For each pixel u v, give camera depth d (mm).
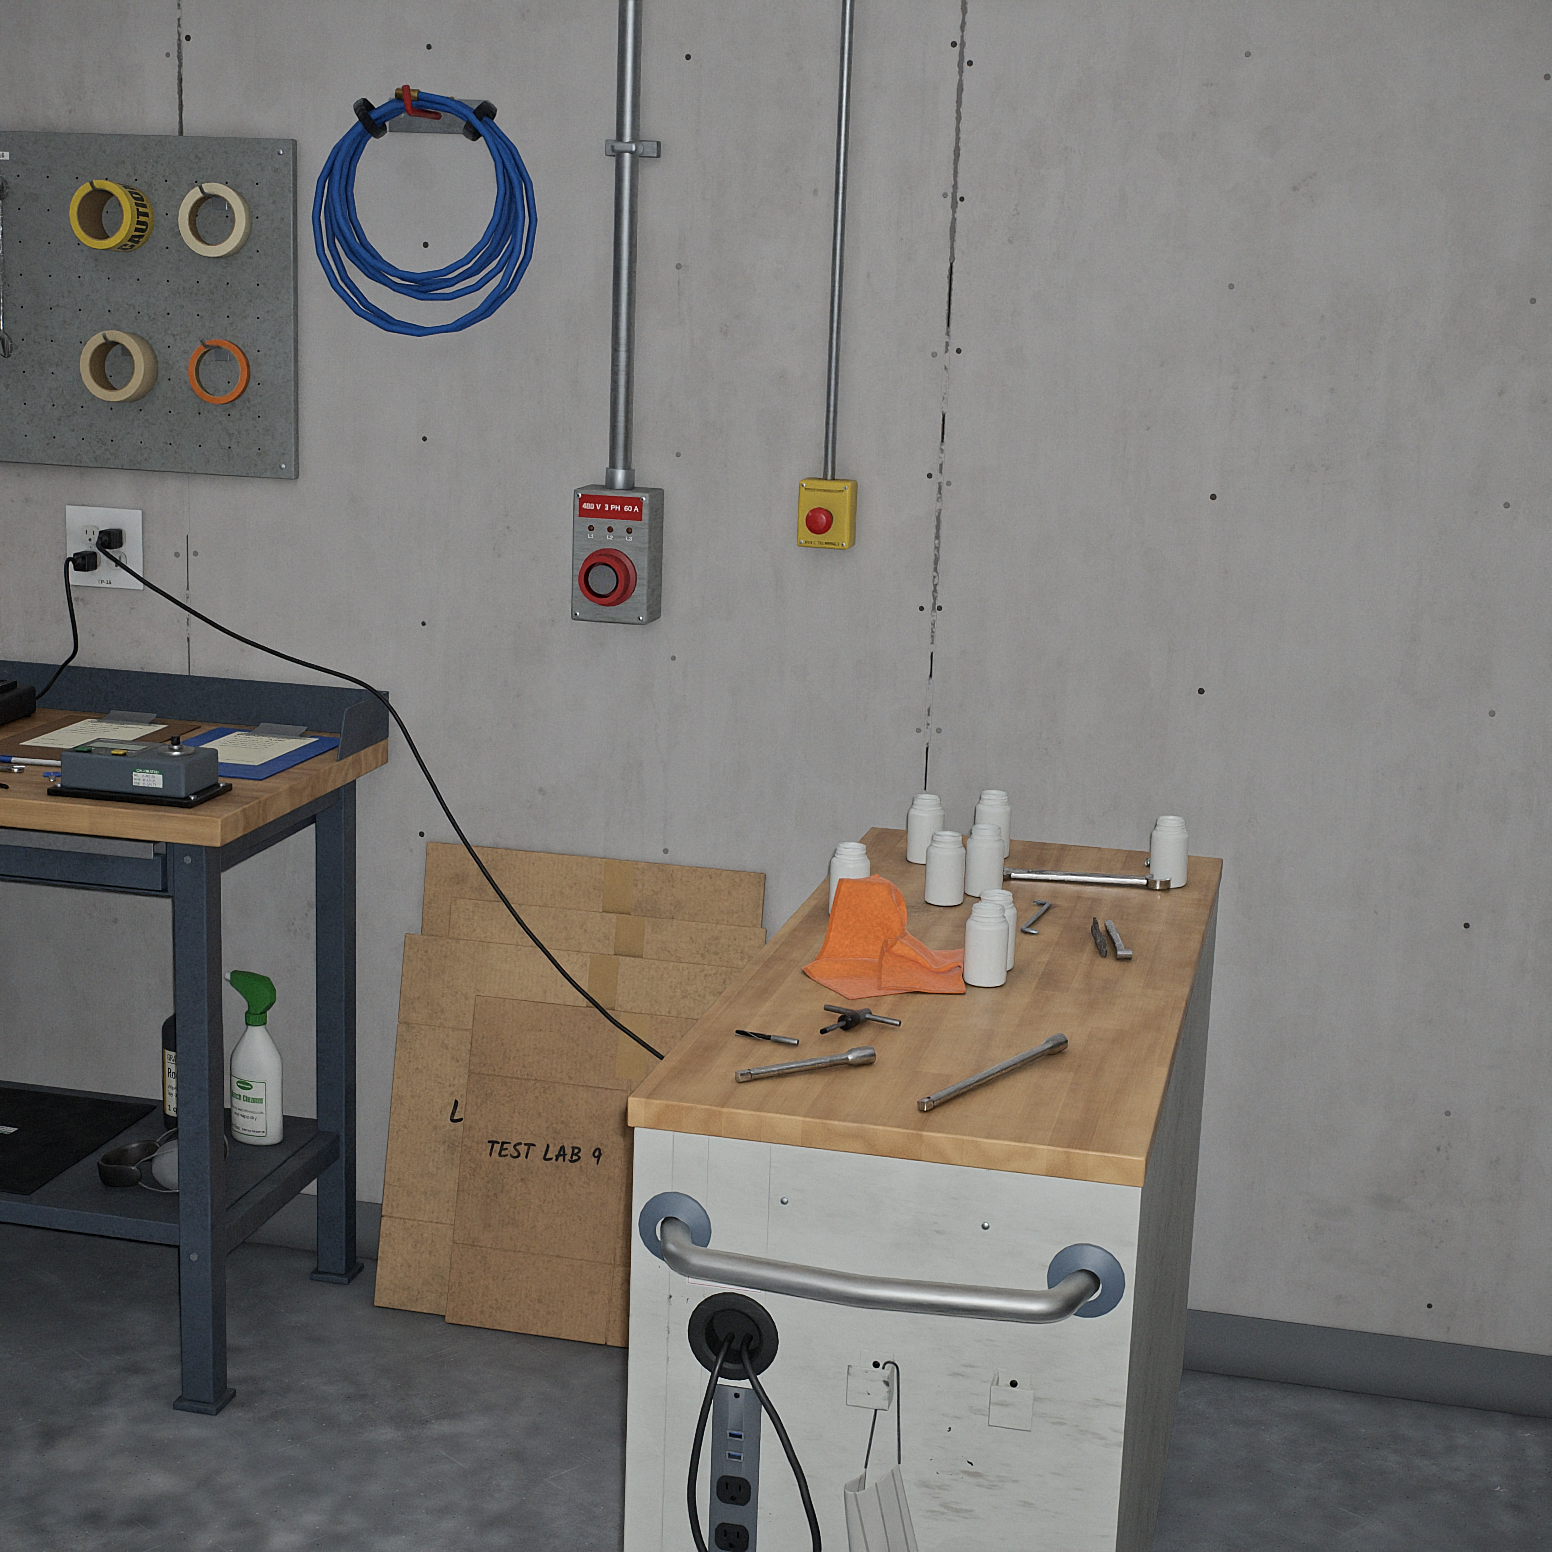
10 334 3922
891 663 3713
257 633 3948
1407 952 3617
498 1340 3836
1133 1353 2304
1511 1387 3706
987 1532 2316
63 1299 3924
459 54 3683
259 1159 3844
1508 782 3535
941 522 3653
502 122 3688
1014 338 3574
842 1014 2583
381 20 3701
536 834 3904
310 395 3846
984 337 3584
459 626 3865
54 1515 3270
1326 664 3562
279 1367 3718
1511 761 3528
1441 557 3495
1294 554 3542
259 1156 3856
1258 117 3435
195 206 3784
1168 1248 2788
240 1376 3684
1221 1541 3313
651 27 3608
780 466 3693
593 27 3628
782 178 3607
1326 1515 3392
